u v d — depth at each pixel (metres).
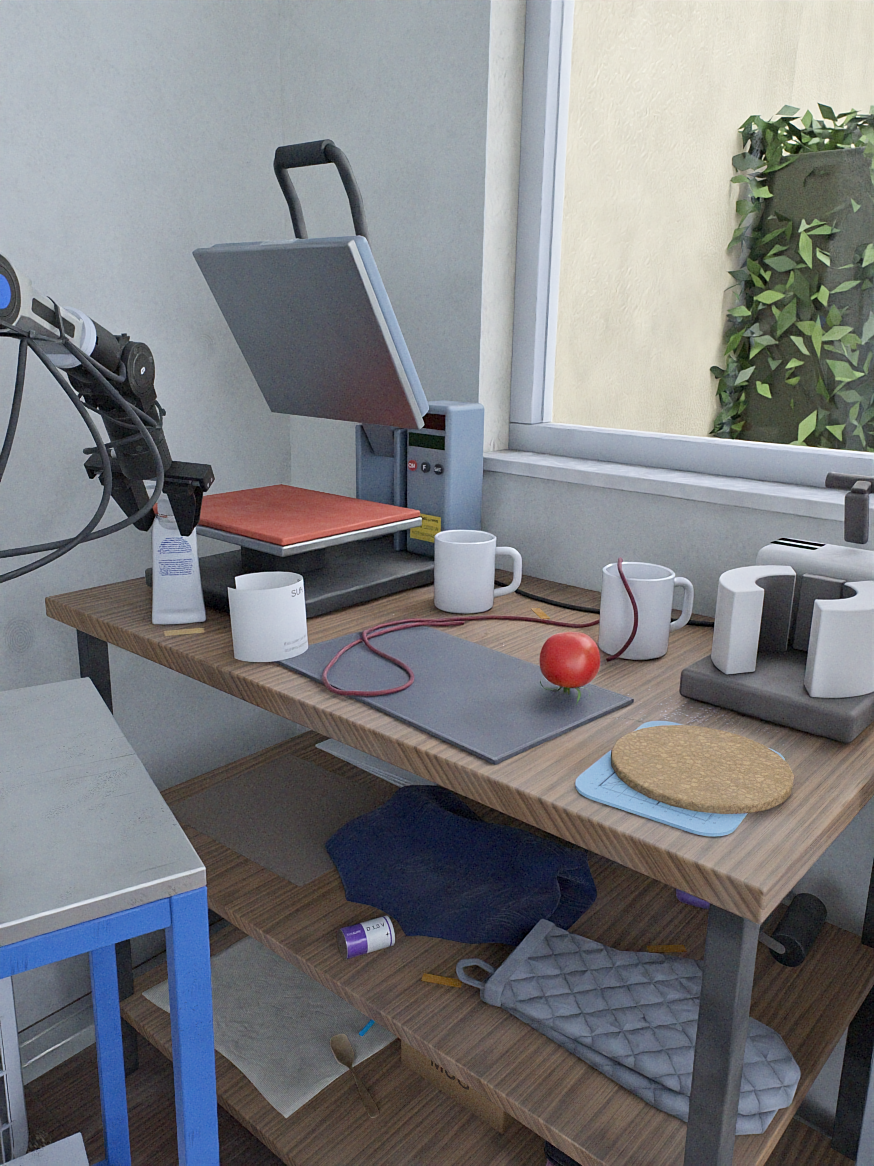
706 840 0.693
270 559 1.251
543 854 1.188
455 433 1.320
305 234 1.291
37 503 1.403
